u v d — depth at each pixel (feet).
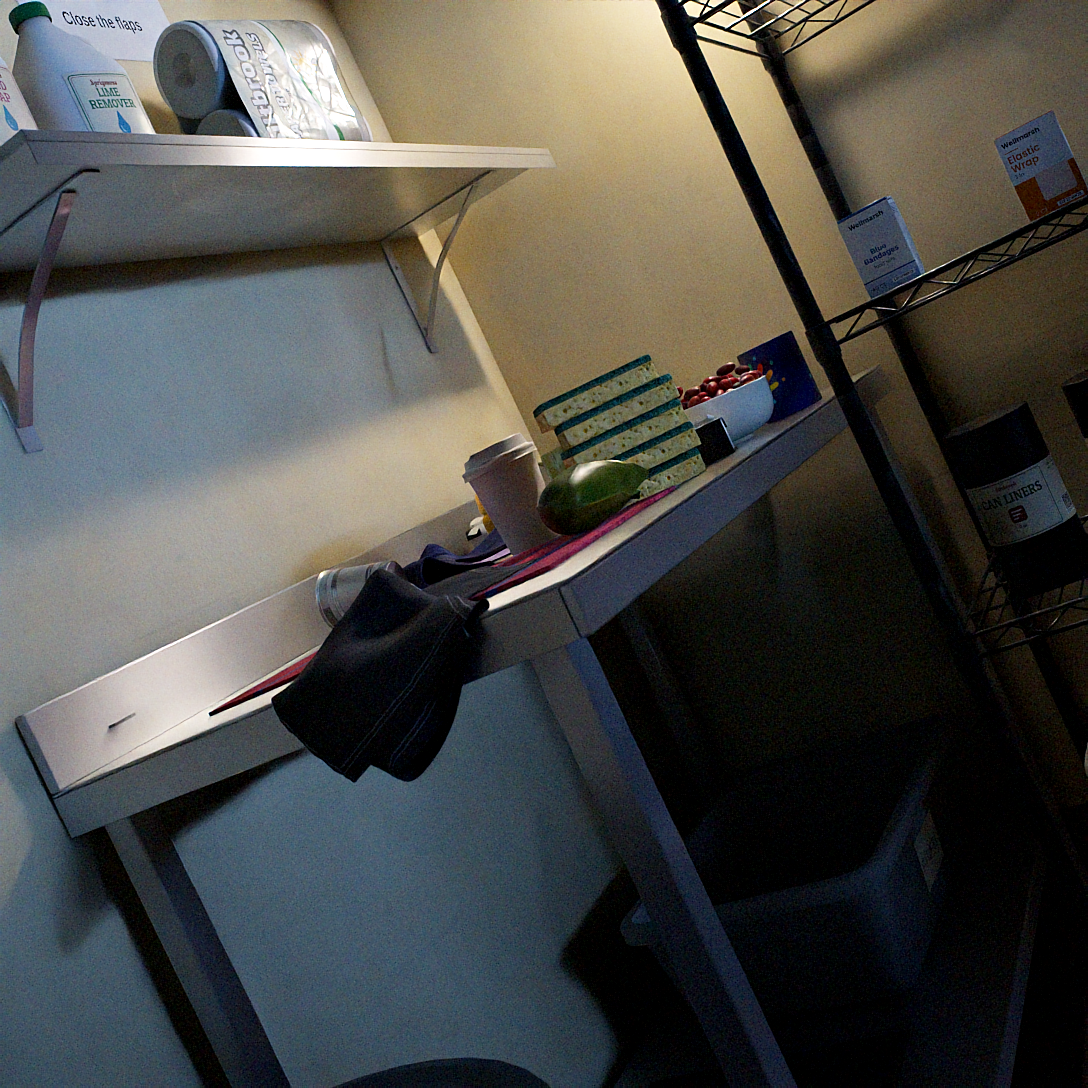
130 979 4.034
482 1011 5.334
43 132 3.726
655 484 4.565
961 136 6.159
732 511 4.103
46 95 4.417
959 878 6.086
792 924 5.353
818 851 6.932
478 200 7.288
